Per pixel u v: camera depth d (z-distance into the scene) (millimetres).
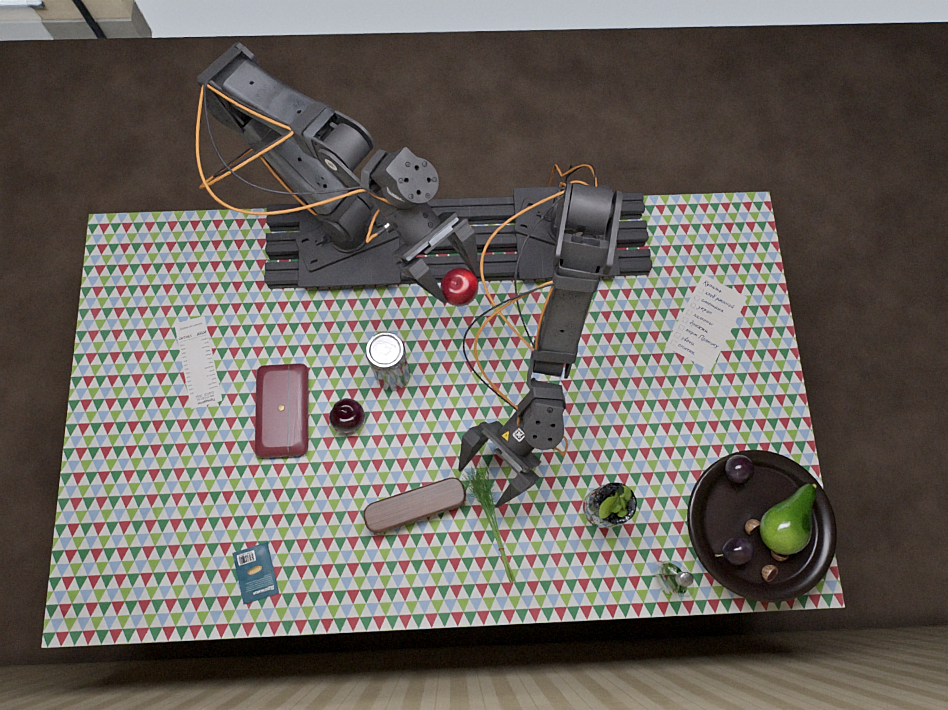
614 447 1343
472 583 1271
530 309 1416
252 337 1390
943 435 2099
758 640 1789
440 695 1216
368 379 1371
